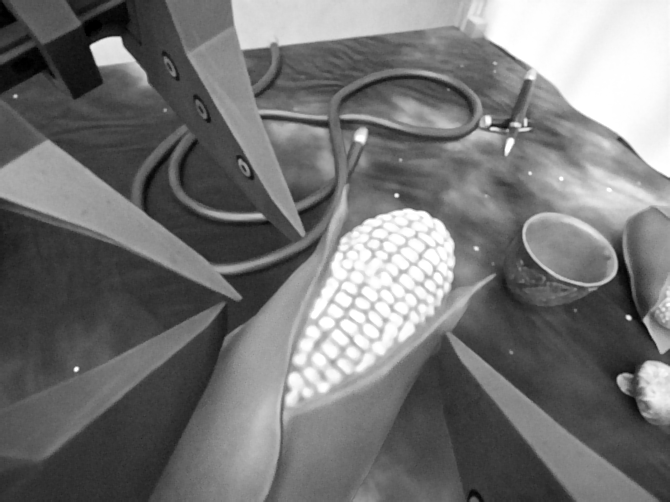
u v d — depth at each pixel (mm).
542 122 508
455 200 405
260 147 97
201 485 78
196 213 361
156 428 72
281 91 518
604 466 56
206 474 78
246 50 584
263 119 475
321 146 449
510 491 63
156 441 73
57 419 53
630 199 423
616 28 463
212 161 421
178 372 76
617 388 288
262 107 491
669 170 448
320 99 511
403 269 96
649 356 306
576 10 515
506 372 291
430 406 272
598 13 489
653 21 424
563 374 293
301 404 82
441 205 399
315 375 84
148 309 306
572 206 410
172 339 78
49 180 74
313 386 83
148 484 73
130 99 485
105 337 290
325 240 103
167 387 73
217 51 90
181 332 81
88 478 55
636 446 264
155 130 449
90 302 307
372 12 965
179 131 429
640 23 436
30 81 497
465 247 366
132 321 299
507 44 633
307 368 84
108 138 435
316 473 81
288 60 572
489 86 559
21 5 72
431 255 100
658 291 298
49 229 350
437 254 102
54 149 74
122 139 436
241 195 391
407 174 427
